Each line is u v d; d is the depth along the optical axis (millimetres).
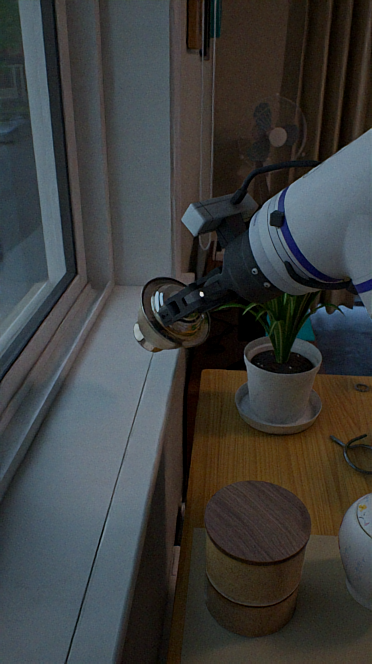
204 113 1890
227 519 518
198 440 807
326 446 795
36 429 660
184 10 1073
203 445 796
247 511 527
